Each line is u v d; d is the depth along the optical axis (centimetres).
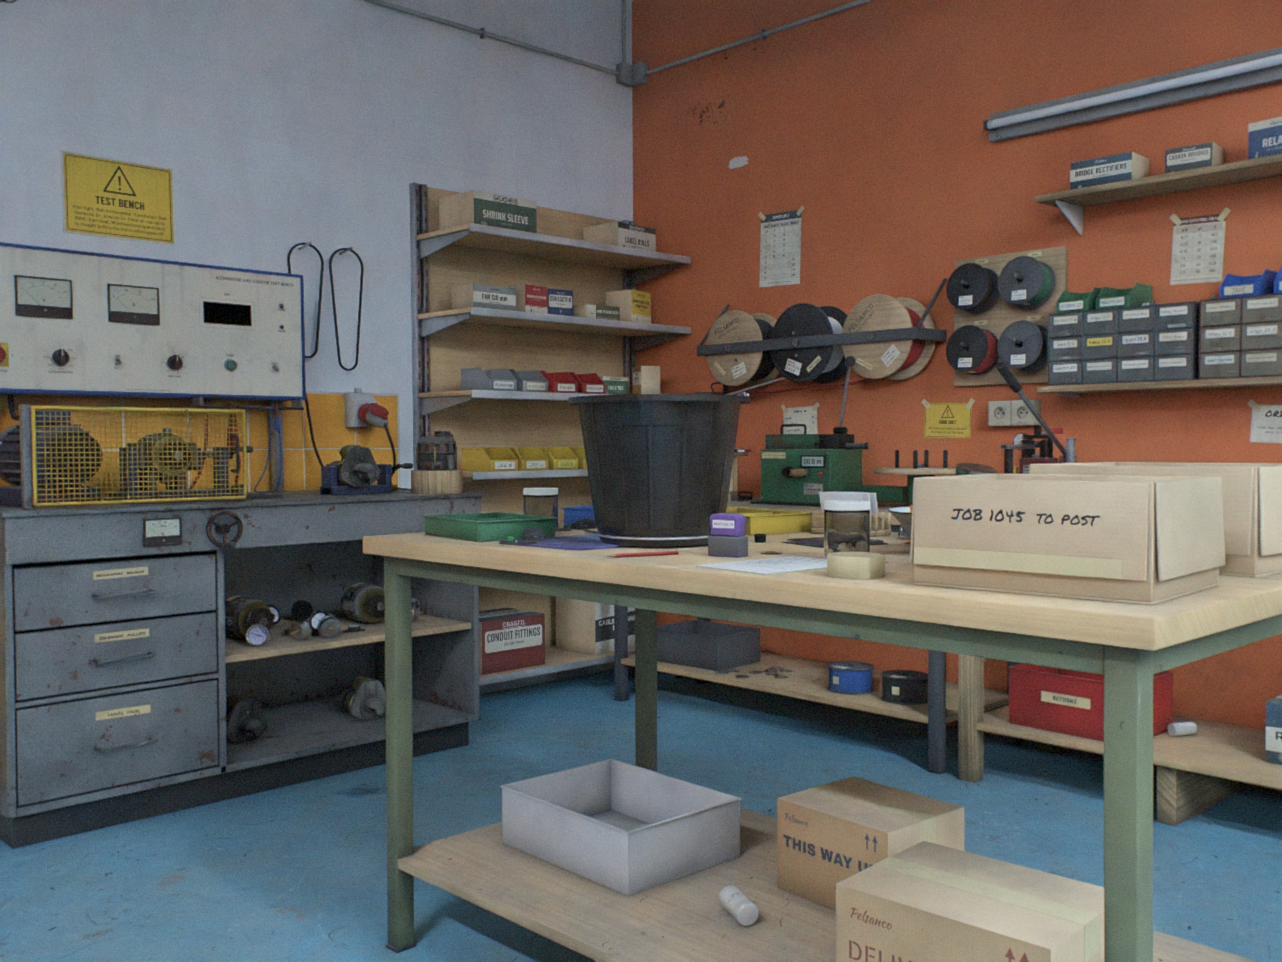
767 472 429.7
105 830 318.7
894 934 165.2
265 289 393.5
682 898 218.1
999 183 406.9
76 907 266.5
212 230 401.2
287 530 348.8
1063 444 393.1
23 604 302.0
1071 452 337.7
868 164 444.8
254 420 412.2
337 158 432.9
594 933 203.0
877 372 422.3
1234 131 353.0
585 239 502.1
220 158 402.7
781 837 221.8
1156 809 332.0
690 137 509.5
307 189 424.9
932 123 424.8
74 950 244.2
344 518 361.7
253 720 362.8
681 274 515.8
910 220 432.4
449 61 465.8
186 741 331.8
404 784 240.4
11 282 340.8
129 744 317.3
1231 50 353.2
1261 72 344.0
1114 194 366.3
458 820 323.2
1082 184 368.6
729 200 494.7
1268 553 162.6
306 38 423.6
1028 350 387.4
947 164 421.0
